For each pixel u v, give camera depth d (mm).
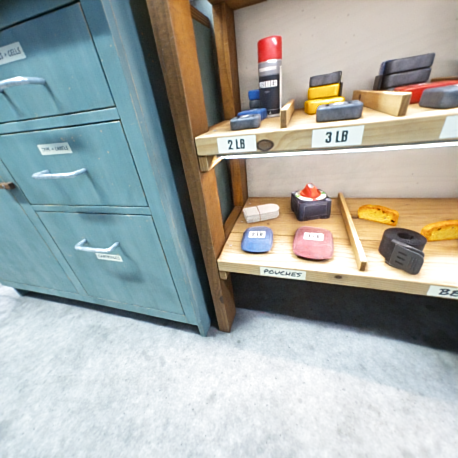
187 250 592
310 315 762
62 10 338
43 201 595
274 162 812
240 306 834
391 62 502
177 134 437
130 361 705
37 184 566
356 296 805
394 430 498
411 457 461
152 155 434
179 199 541
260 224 713
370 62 600
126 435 549
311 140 371
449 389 548
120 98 380
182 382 632
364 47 589
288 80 672
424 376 576
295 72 657
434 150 655
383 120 330
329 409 540
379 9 549
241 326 761
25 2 347
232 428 532
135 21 377
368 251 537
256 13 618
